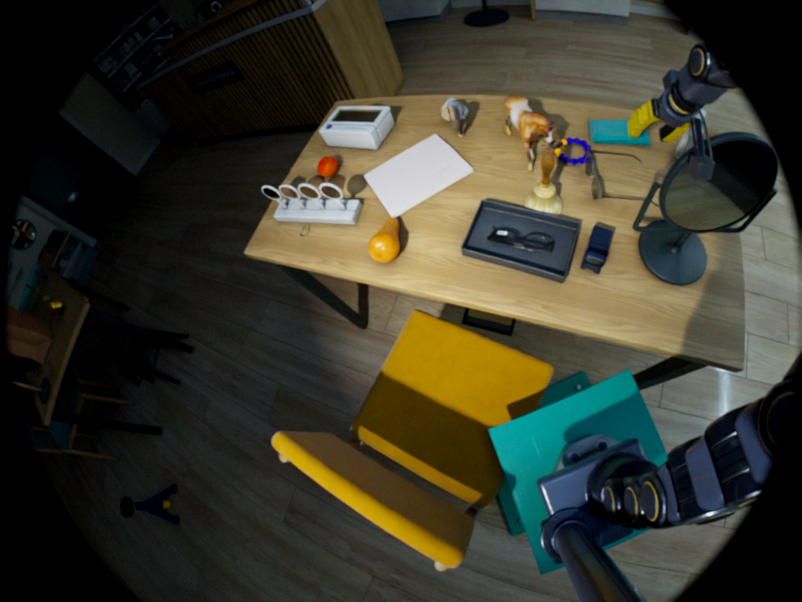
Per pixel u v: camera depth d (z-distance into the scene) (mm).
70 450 1369
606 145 658
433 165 764
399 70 2105
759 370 914
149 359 1928
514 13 2269
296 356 1572
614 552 884
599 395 618
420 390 865
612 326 523
